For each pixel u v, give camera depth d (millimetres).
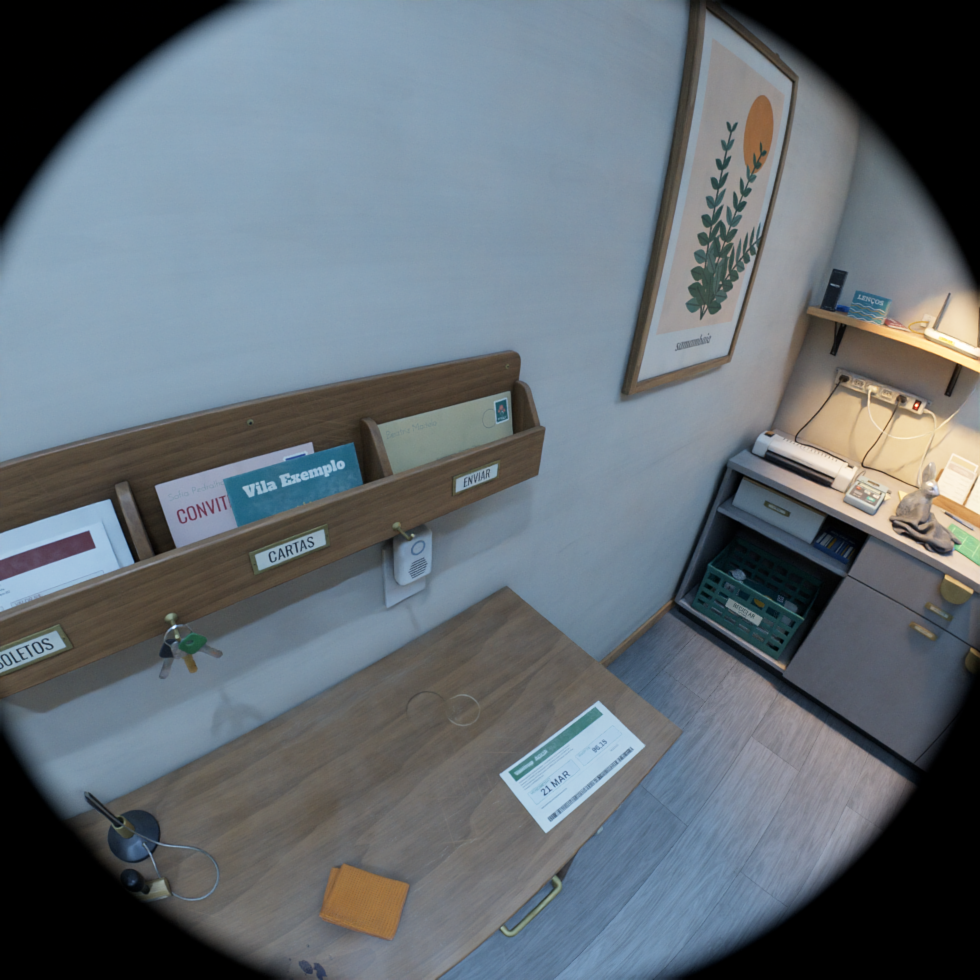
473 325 611
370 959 435
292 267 433
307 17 333
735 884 1105
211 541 421
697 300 956
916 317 1370
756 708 1607
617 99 591
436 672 780
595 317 774
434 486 584
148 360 385
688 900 1079
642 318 848
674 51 614
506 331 655
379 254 484
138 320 367
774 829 1234
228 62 317
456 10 406
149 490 422
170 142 322
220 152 349
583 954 973
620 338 850
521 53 473
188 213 355
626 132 630
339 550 527
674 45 608
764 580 2073
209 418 433
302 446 509
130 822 507
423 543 674
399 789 612
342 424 534
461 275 564
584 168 612
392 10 371
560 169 586
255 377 457
